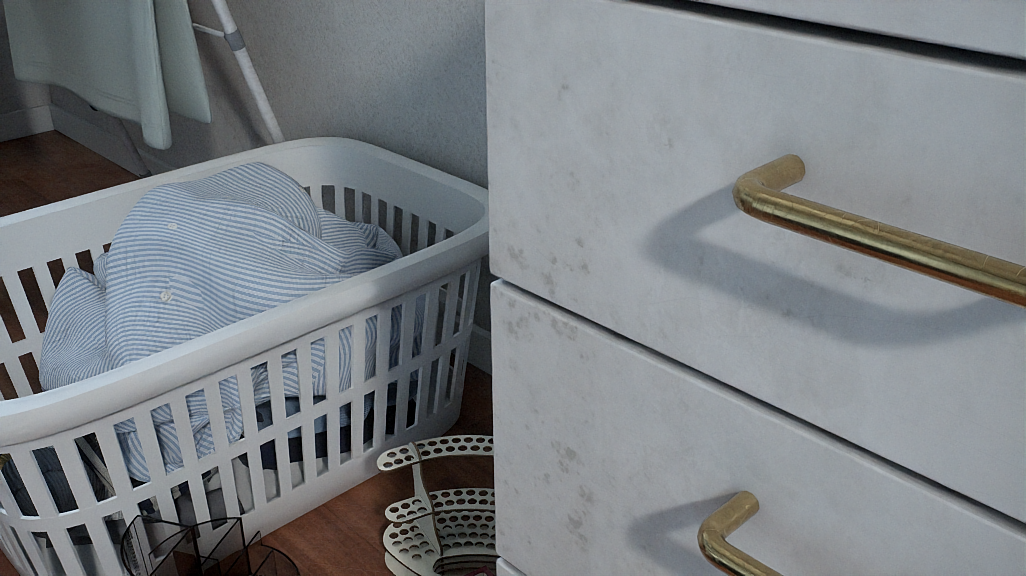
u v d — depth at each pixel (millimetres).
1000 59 264
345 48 1262
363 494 1047
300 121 1401
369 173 1219
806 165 301
